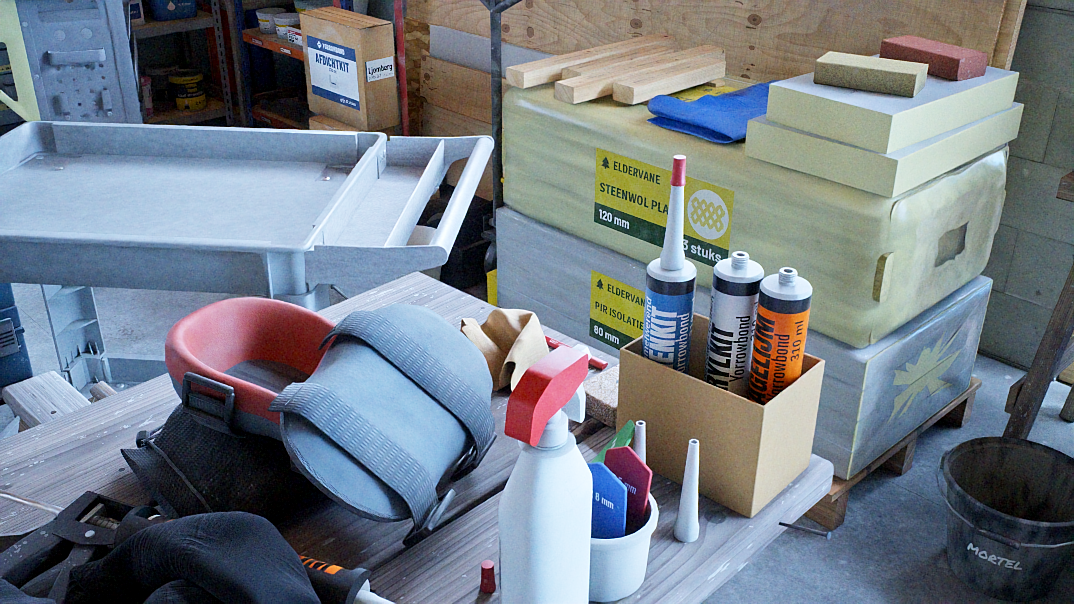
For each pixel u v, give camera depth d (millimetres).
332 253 1791
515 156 2870
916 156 2116
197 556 863
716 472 1054
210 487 1038
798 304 998
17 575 932
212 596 850
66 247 1837
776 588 2256
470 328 1261
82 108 3617
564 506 813
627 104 2679
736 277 1029
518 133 2828
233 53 4962
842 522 2447
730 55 3278
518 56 3872
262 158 2361
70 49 3524
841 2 2970
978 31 2716
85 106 3617
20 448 1149
